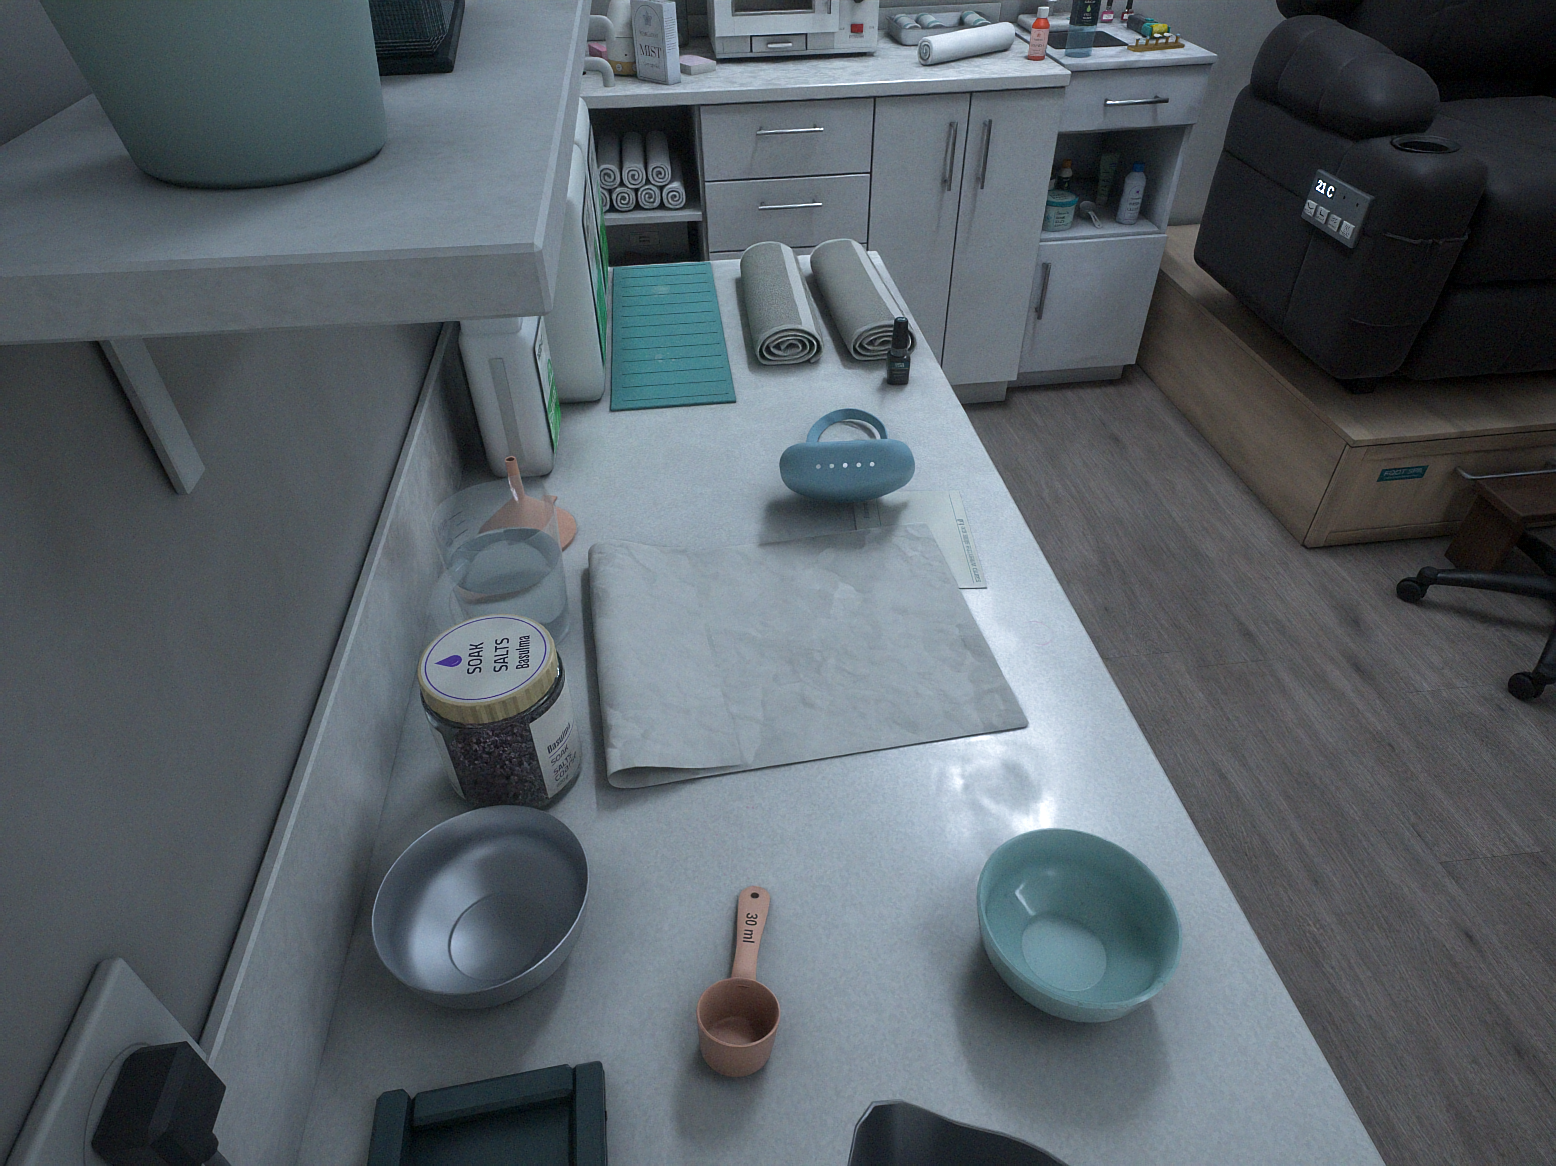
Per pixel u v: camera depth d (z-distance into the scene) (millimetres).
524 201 301
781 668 745
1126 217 2656
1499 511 2115
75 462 377
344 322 280
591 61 881
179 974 416
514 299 282
